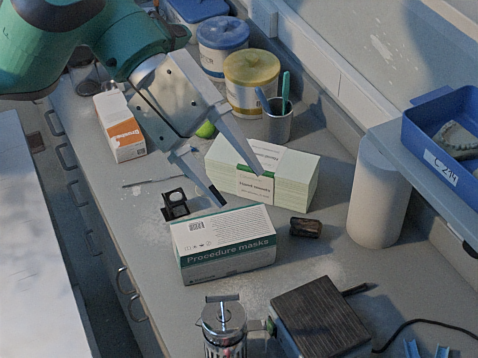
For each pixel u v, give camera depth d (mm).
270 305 1128
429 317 1180
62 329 1190
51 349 1162
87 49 1604
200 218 1229
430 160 870
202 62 1667
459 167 819
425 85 1169
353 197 1244
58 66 799
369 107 1314
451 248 1238
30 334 1185
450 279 1237
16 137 1561
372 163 1138
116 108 1540
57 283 1261
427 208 1266
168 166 1469
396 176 1135
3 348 1167
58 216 2552
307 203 1340
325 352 1038
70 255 2416
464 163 890
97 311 2244
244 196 1390
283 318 1084
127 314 2000
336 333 1062
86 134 1551
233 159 1344
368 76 1333
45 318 1207
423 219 1293
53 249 1320
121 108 1540
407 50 1182
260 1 1575
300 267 1264
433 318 1179
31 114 2692
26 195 1427
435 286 1226
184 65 783
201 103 776
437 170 864
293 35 1515
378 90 1317
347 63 1380
